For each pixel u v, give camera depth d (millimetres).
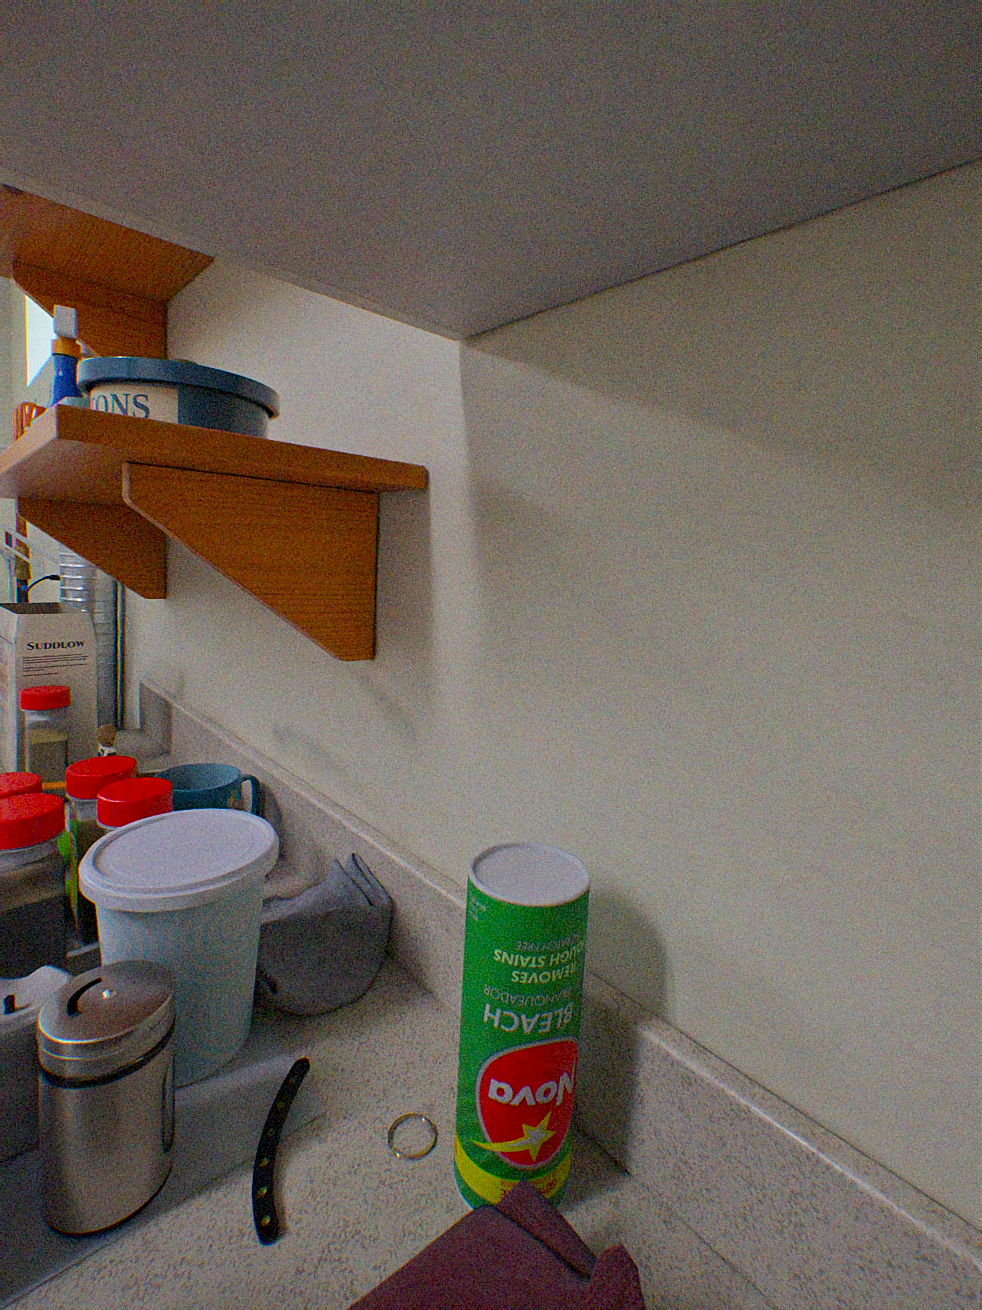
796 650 299
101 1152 304
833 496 285
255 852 420
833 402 284
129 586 1030
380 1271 302
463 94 221
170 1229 316
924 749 262
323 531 530
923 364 258
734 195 272
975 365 246
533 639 428
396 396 542
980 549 246
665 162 252
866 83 206
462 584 483
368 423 577
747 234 303
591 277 357
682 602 343
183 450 385
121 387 444
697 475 335
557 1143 327
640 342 359
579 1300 252
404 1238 317
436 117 233
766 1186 296
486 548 461
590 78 211
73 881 546
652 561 357
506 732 451
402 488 512
